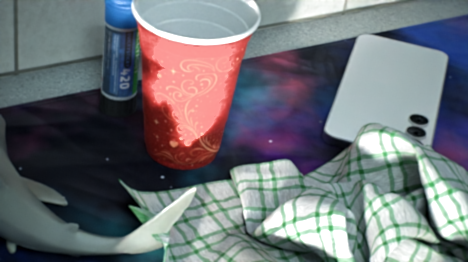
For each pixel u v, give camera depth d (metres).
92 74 0.730
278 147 0.680
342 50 0.802
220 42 0.573
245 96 0.728
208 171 0.649
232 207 0.619
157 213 0.561
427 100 0.739
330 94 0.745
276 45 0.798
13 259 0.560
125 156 0.651
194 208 0.614
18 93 0.699
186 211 0.610
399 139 0.599
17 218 0.547
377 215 0.565
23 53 0.715
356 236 0.556
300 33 0.820
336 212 0.548
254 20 0.608
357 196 0.591
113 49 0.655
